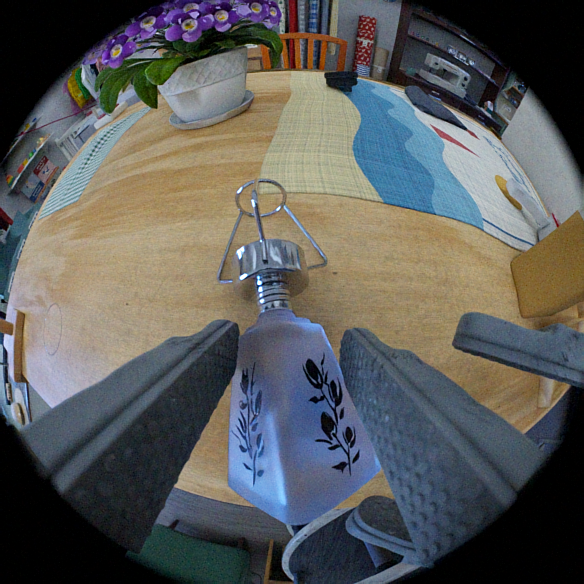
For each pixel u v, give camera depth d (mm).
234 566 300
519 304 130
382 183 172
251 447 65
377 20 471
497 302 134
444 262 147
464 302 136
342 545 192
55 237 173
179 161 192
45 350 121
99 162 221
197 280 144
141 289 143
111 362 124
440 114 239
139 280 145
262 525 646
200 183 176
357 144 192
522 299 126
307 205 163
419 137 210
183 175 182
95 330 132
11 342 98
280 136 196
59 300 141
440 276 143
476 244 154
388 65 909
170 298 140
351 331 86
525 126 166
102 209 177
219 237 155
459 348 50
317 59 997
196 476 98
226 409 117
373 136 201
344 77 225
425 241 153
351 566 148
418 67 814
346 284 142
